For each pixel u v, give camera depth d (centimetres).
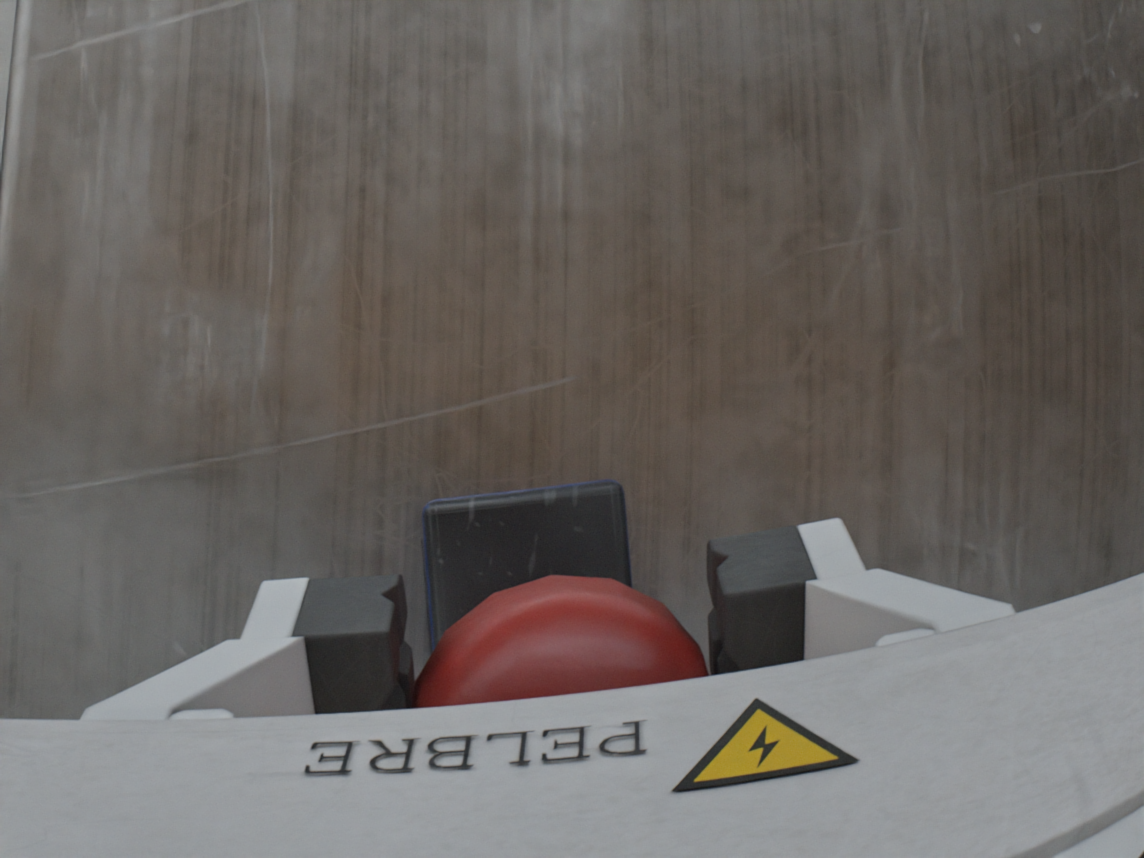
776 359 20.5
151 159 22.3
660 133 21.7
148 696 13.1
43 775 10.4
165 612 20.2
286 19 22.8
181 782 10.1
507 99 22.1
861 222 20.9
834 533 14.5
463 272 21.3
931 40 21.6
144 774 10.3
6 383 21.5
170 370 21.3
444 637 14.8
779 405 20.3
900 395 20.1
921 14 21.8
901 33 21.7
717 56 21.9
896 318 20.4
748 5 22.1
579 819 8.9
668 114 21.7
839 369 20.3
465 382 20.8
